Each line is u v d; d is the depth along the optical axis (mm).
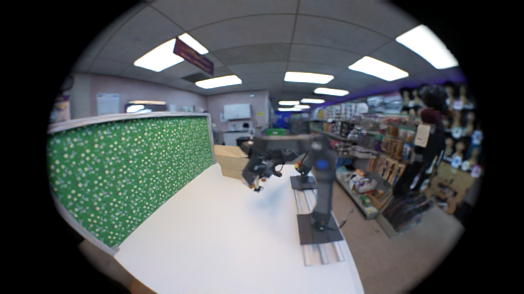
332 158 271
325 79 2320
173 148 661
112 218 183
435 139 336
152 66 982
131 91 1131
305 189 707
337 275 168
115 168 264
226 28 643
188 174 816
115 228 173
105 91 616
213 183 831
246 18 511
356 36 557
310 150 313
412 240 378
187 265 205
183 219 443
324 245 299
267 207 589
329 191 308
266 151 476
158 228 340
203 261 241
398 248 399
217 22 511
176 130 677
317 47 1020
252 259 279
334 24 475
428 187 843
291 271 222
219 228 426
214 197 662
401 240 466
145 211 380
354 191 1327
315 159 293
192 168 871
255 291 144
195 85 2532
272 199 659
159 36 434
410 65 560
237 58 1441
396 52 493
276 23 605
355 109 1571
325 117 2536
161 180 545
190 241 323
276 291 144
